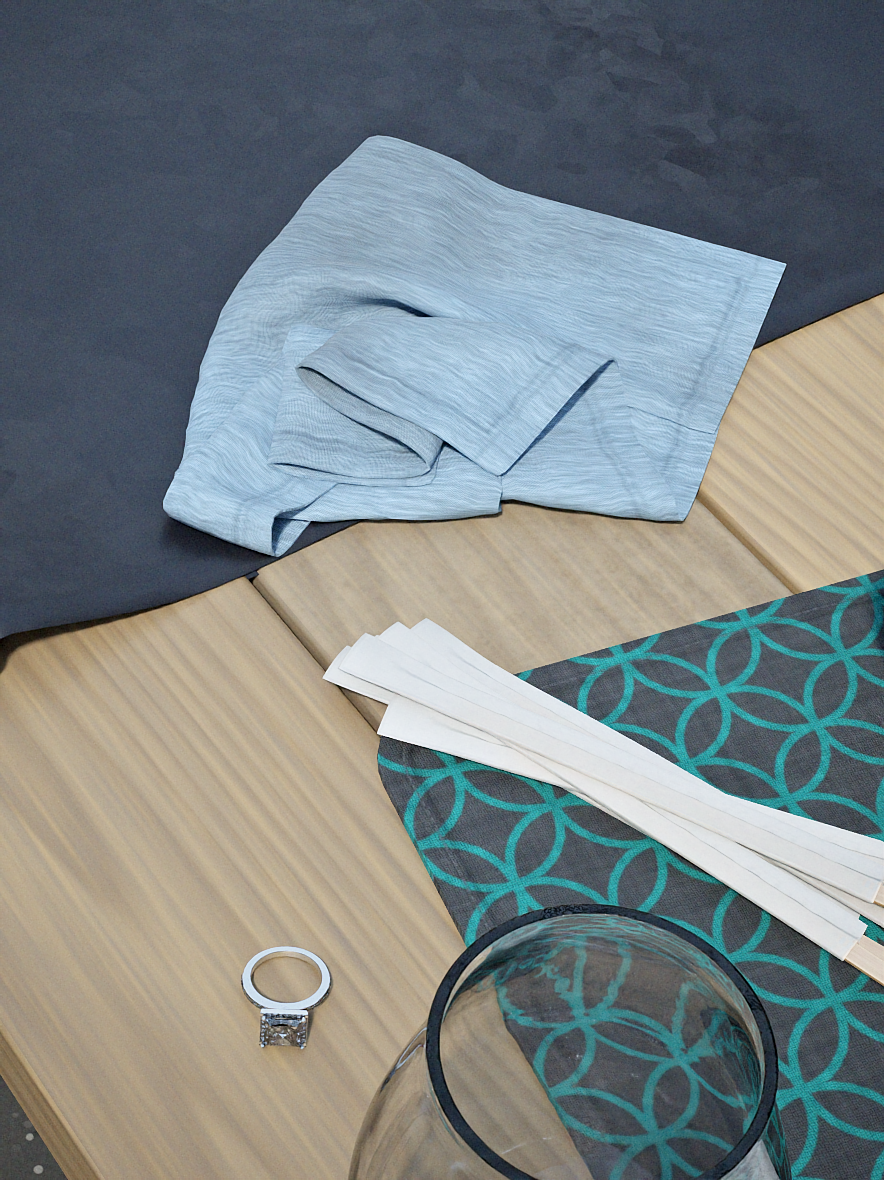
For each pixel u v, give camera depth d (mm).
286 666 660
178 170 793
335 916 607
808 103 841
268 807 628
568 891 613
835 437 734
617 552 696
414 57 842
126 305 749
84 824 620
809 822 623
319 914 607
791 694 662
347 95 826
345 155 804
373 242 761
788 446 730
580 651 671
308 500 688
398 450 703
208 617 669
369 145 794
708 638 673
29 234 768
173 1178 557
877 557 702
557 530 700
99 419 716
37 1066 574
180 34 842
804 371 753
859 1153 570
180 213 778
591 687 658
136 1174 557
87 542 677
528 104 829
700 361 745
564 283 767
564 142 817
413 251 762
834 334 765
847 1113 577
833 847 616
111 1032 581
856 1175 566
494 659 666
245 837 621
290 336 723
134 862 614
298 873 615
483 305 740
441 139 813
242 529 675
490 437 699
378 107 823
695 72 851
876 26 856
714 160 816
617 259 776
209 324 745
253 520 673
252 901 608
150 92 819
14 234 768
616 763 629
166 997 588
